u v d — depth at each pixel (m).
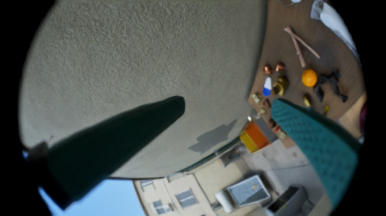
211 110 0.617
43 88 0.081
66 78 0.135
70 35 0.082
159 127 0.060
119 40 0.172
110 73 0.216
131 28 0.167
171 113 0.074
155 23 0.185
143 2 0.132
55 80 0.109
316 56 0.150
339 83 0.093
